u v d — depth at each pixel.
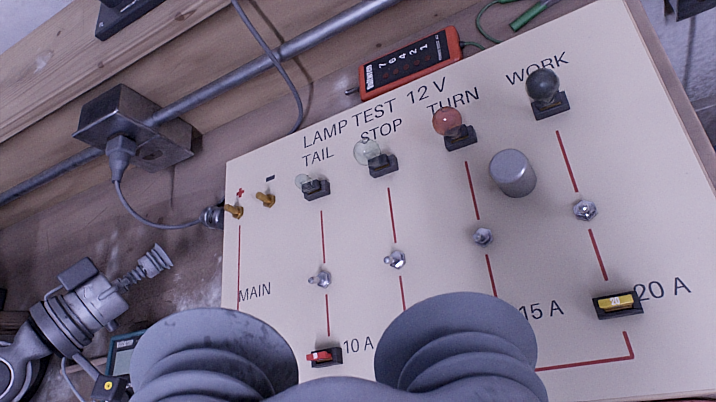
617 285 0.324
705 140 0.375
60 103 0.594
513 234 0.372
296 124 0.600
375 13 0.498
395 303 0.402
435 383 0.082
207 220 0.601
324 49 0.579
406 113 0.466
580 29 0.403
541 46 0.416
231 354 0.086
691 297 0.302
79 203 0.825
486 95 0.427
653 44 0.421
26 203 0.853
